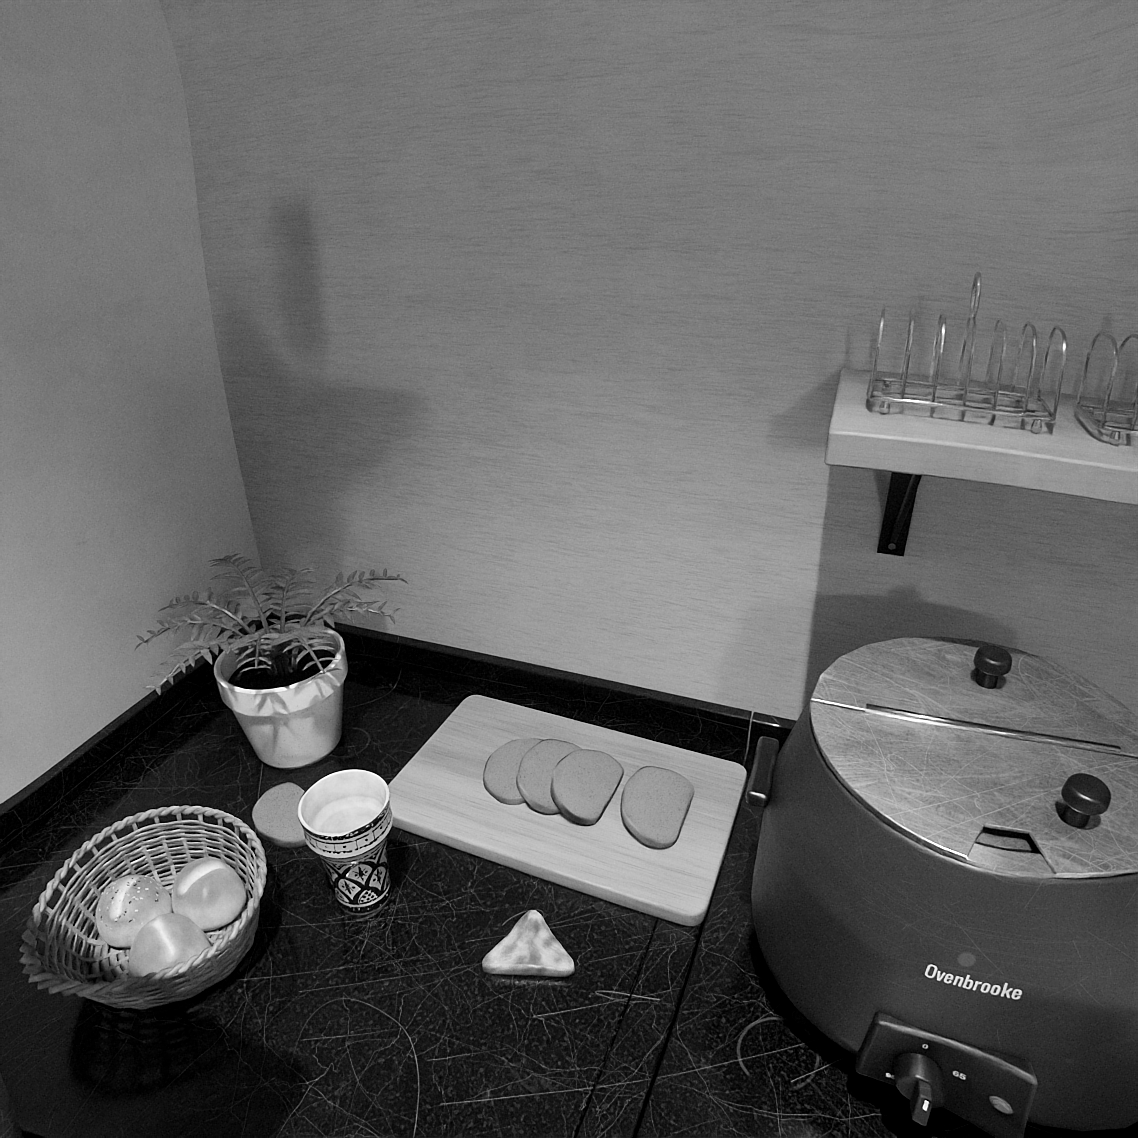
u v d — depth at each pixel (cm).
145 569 96.9
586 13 68.2
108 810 85.4
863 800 48.9
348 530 108.1
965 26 58.3
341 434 101.1
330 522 108.8
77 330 80.7
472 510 98.6
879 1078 51.1
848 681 60.9
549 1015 63.9
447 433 94.9
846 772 51.2
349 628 115.2
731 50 65.4
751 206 71.2
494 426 91.9
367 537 107.4
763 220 71.4
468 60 74.2
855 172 66.4
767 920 60.0
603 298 80.3
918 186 64.8
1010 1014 44.8
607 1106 55.7
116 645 93.7
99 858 71.3
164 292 92.1
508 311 84.9
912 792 49.1
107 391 86.7
